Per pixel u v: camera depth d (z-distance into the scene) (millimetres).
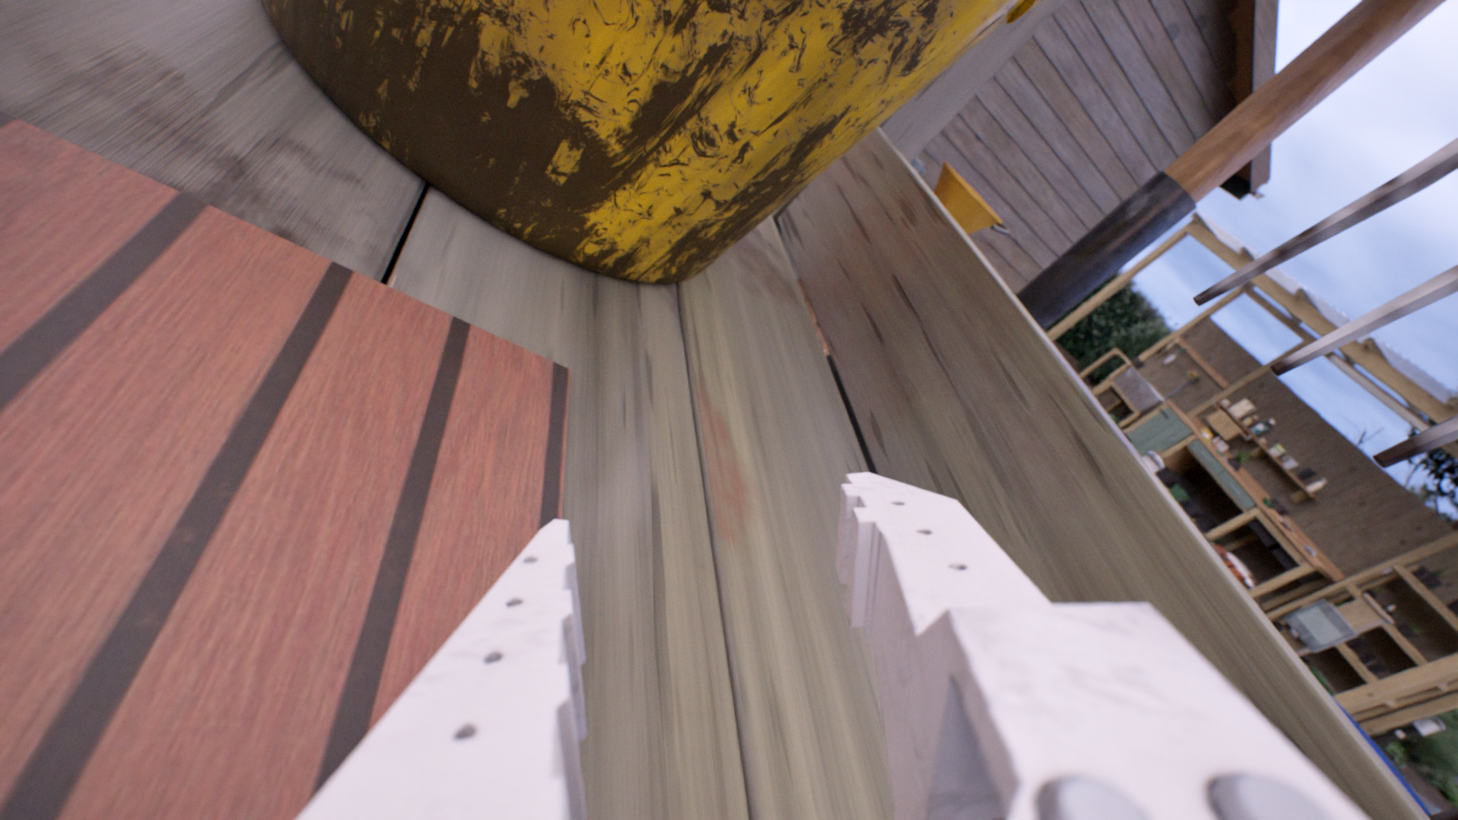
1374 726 5882
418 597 149
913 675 63
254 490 139
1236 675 210
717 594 223
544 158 245
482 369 210
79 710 102
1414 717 5720
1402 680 4746
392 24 220
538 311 257
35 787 94
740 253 465
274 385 158
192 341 151
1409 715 5746
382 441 168
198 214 175
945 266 393
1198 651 221
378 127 245
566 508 201
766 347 387
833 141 287
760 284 451
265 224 192
